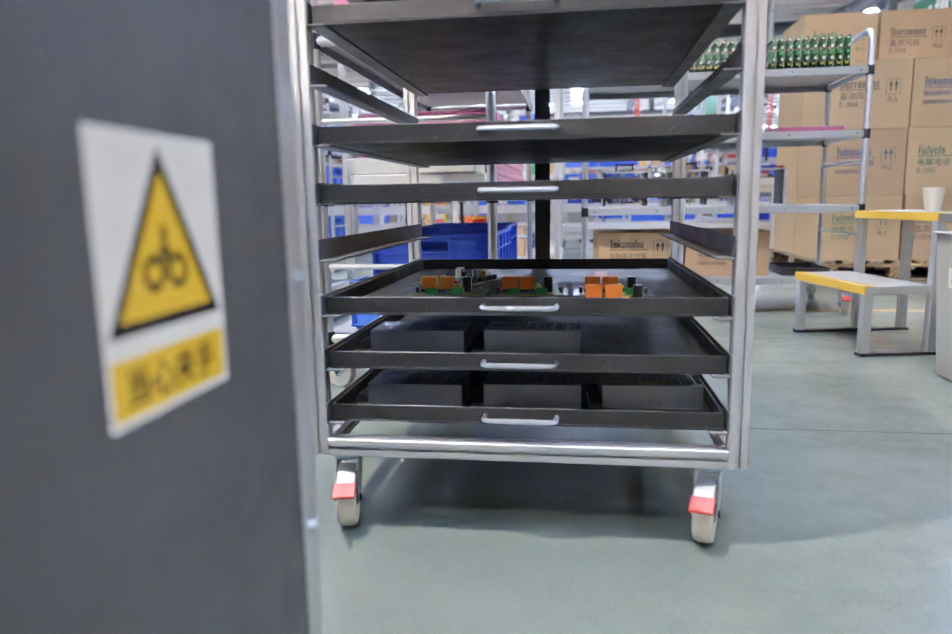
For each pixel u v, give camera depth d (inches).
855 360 95.10
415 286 60.11
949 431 66.20
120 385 14.34
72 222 12.98
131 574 14.75
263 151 20.84
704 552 44.45
